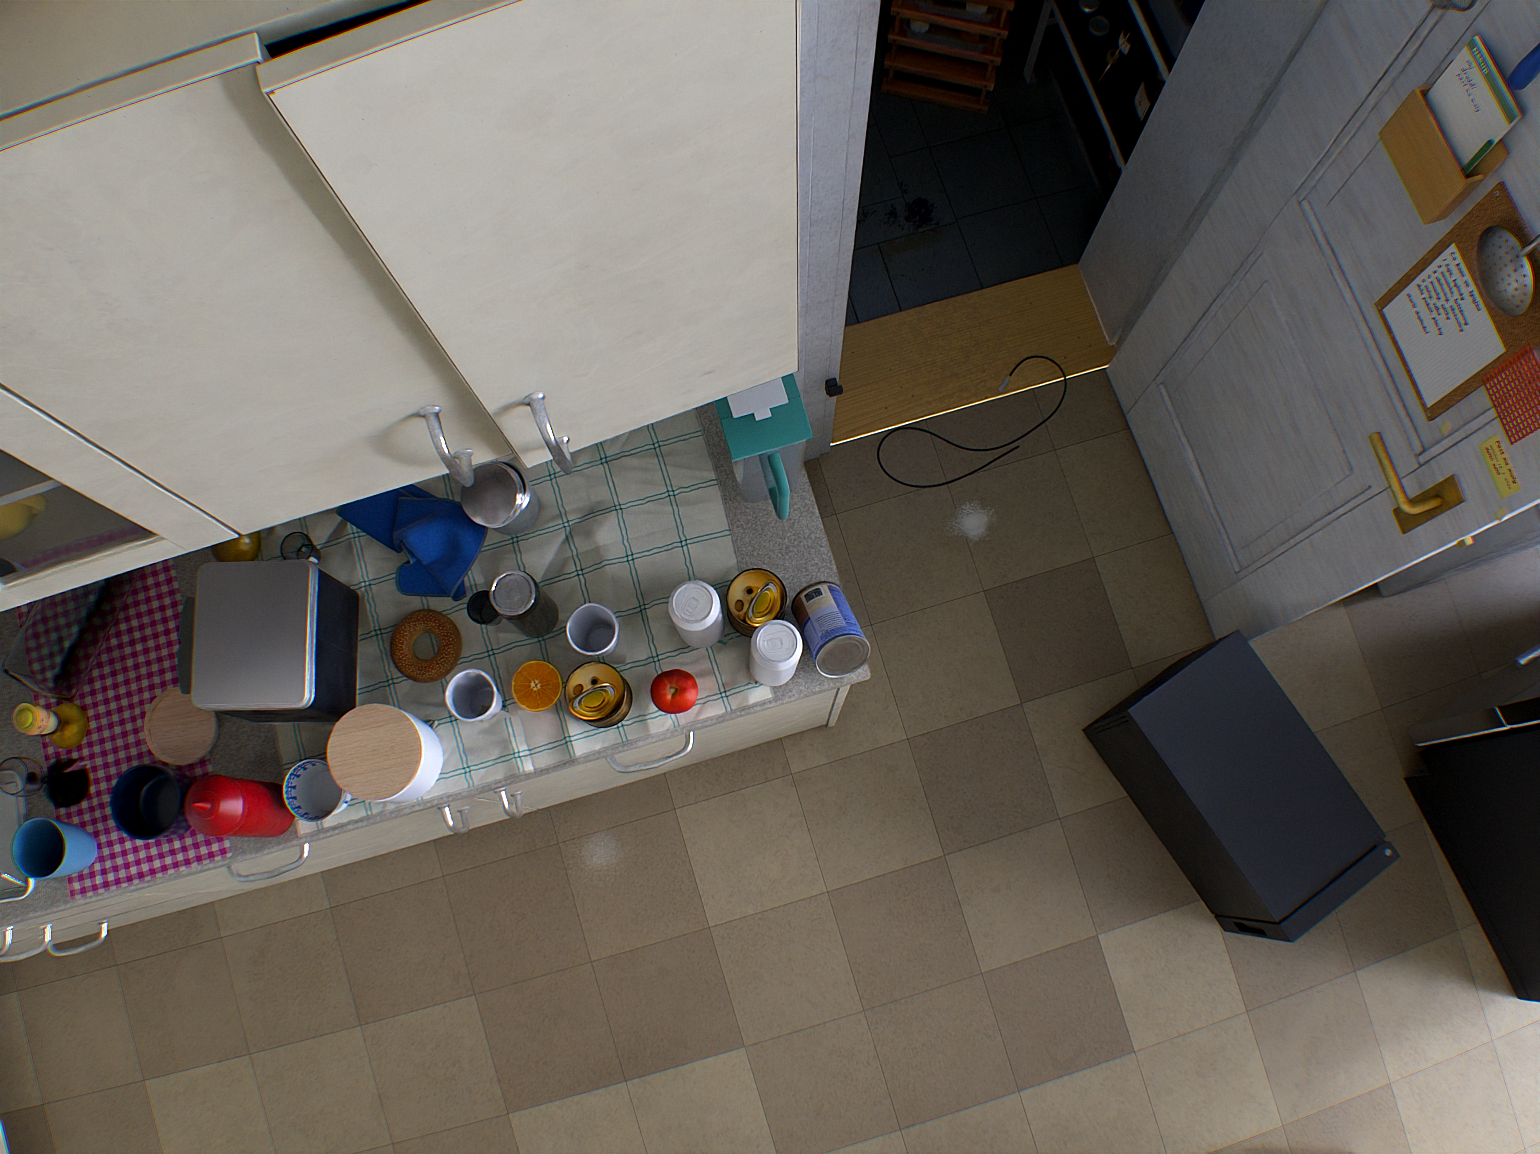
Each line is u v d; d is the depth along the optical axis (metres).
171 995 2.589
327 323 0.941
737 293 1.104
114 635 1.843
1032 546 2.790
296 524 1.878
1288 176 1.838
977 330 2.884
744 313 1.150
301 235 0.818
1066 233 2.949
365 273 0.890
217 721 1.793
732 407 1.642
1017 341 2.878
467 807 2.137
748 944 2.614
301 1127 2.532
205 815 1.580
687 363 1.213
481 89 0.713
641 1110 2.542
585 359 1.120
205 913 2.627
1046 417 2.852
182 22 0.648
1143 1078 2.548
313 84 0.654
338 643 1.751
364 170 0.744
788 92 0.832
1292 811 2.278
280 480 1.199
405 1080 2.554
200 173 0.719
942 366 2.866
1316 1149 2.511
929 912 2.626
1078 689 2.723
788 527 1.874
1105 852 2.649
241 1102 2.542
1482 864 2.490
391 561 1.865
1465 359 1.560
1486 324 1.495
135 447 1.032
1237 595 2.537
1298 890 2.247
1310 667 2.729
